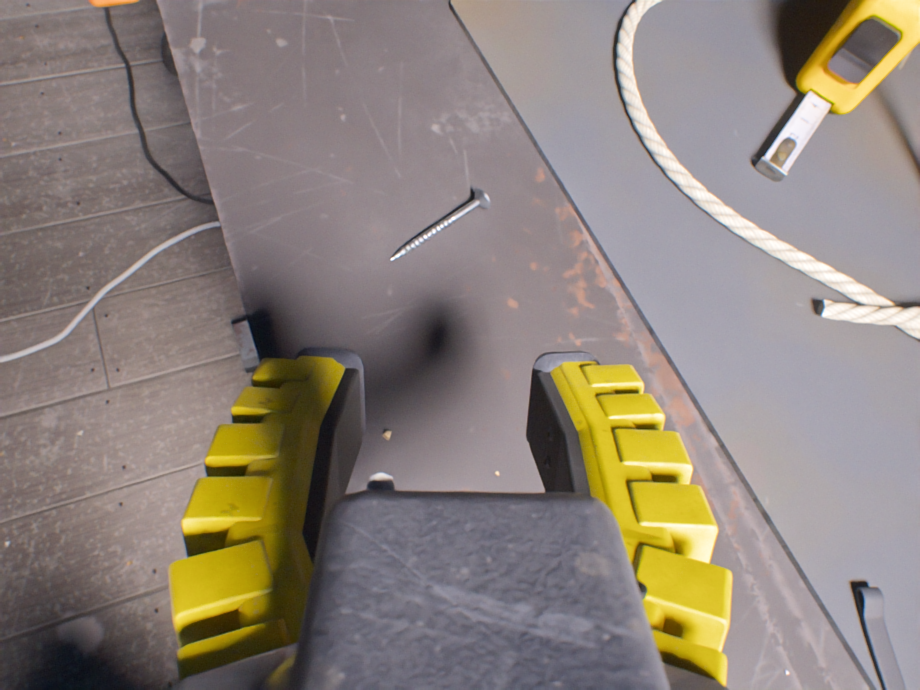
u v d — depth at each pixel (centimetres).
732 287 25.4
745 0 31.4
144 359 101.7
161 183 113.0
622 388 13.7
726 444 23.0
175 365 102.0
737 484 22.9
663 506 10.6
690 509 10.6
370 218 24.9
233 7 27.7
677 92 28.7
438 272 24.4
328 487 11.2
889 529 22.7
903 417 24.3
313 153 25.6
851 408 24.2
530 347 23.8
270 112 26.0
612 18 29.8
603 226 25.7
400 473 21.6
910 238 27.4
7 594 88.1
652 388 23.8
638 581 9.3
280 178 25.0
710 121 28.3
